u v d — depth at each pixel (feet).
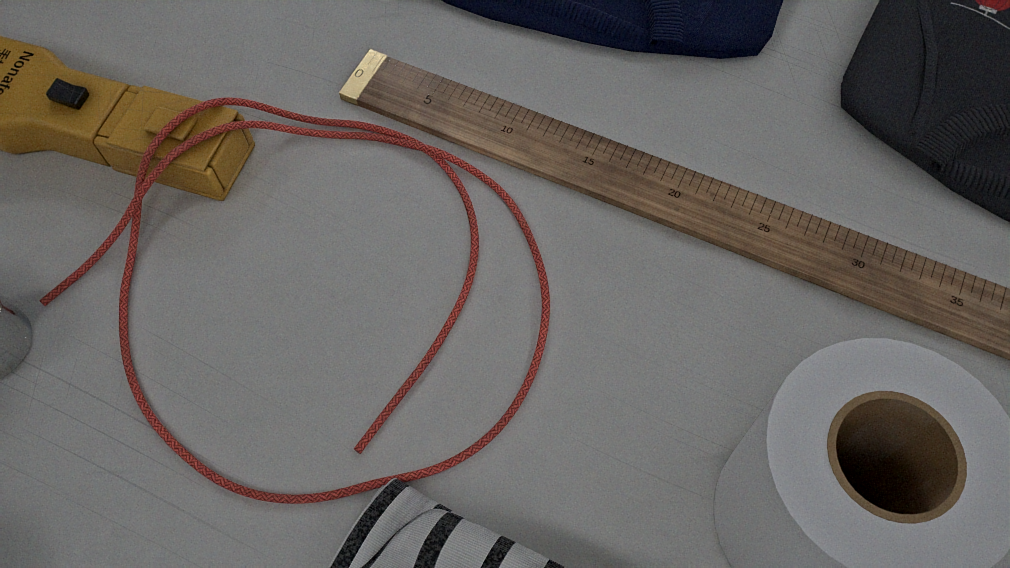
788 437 1.044
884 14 1.708
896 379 1.073
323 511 1.341
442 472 1.364
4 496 1.362
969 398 1.061
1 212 1.602
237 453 1.385
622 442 1.380
